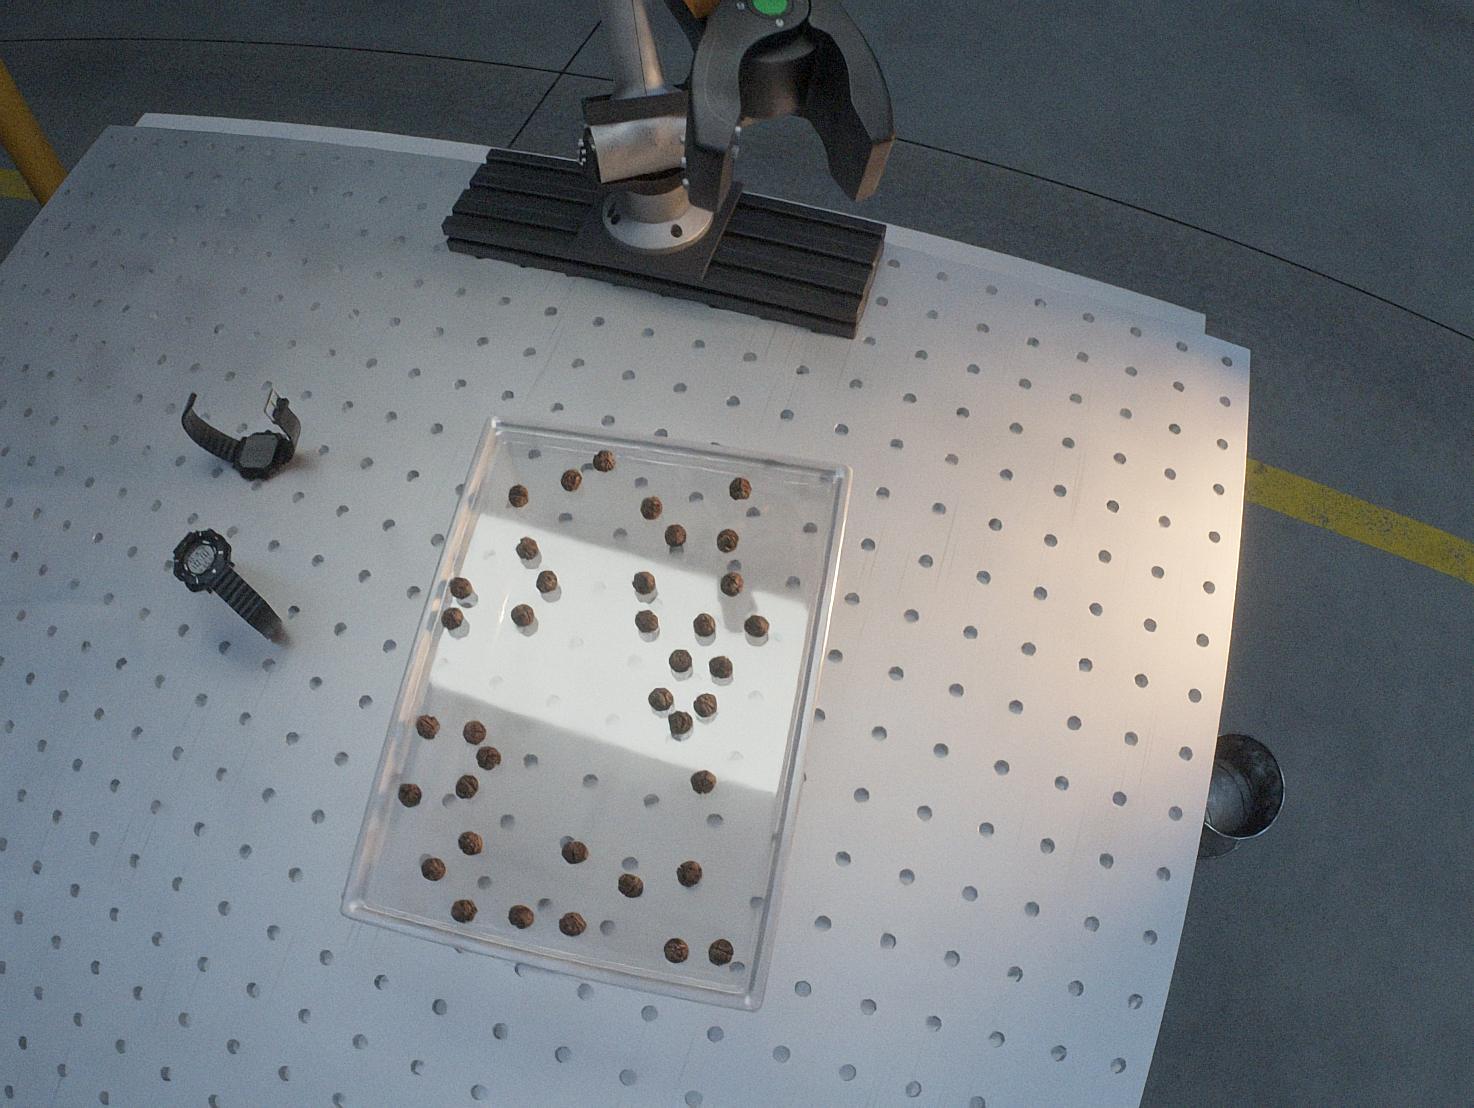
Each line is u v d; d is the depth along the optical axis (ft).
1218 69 8.049
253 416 3.129
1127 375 3.140
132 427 3.131
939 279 3.349
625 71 2.756
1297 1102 4.596
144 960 2.402
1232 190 7.350
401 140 3.673
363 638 2.802
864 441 3.041
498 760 2.230
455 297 3.305
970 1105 2.297
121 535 2.956
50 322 3.362
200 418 2.923
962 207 7.196
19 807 2.574
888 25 8.168
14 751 2.648
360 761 2.653
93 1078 2.247
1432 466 6.266
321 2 8.659
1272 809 4.391
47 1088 2.221
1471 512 6.108
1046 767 2.622
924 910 2.476
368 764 2.649
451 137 7.630
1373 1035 4.714
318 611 2.838
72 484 3.044
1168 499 2.950
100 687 2.739
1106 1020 2.336
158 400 3.174
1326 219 7.256
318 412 3.126
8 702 2.716
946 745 2.655
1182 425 3.061
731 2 1.659
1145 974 2.380
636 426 3.074
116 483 3.039
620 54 2.729
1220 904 5.110
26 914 2.437
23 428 3.154
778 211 3.267
